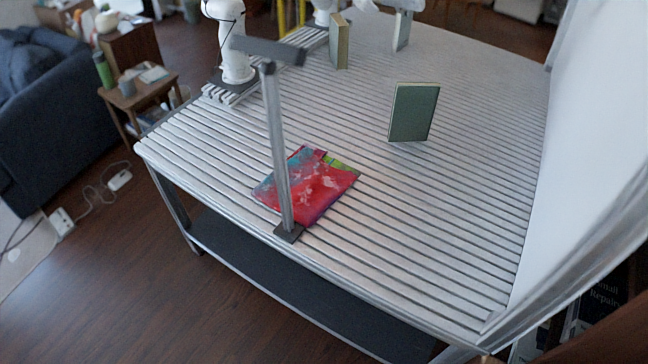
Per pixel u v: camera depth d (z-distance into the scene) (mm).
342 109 1161
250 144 1028
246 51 473
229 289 1408
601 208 418
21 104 1311
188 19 3391
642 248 400
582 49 892
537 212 798
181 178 924
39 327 1154
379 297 708
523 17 3834
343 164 972
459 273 744
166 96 2188
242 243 1312
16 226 1514
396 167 976
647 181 251
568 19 1279
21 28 1926
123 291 1350
